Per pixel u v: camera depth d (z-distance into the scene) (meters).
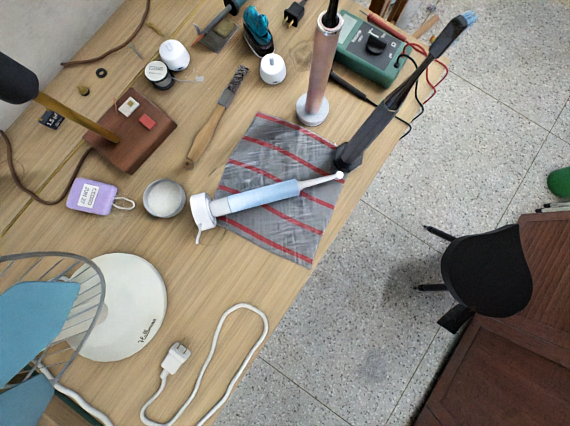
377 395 1.156
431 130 1.346
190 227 0.382
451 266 0.872
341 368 1.170
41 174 0.389
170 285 0.369
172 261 0.374
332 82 0.420
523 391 0.822
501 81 1.394
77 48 0.417
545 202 1.300
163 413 0.345
